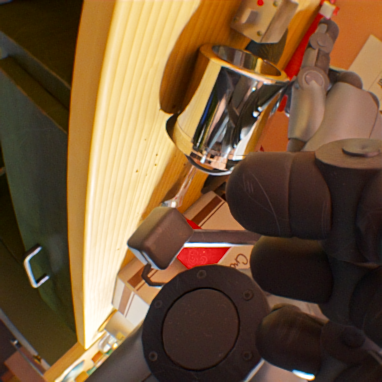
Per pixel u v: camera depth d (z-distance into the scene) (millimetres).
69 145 220
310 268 58
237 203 51
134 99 201
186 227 146
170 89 232
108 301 569
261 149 266
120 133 217
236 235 163
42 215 362
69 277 434
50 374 715
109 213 297
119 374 93
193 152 230
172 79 224
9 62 260
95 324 617
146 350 92
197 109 216
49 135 246
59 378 720
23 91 241
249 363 76
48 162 273
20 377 2744
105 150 215
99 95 172
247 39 279
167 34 177
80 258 334
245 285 90
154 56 184
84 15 145
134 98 200
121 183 276
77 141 211
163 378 84
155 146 283
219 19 212
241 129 215
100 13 138
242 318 84
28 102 242
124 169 262
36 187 327
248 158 52
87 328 576
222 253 461
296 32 392
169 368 85
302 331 64
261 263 63
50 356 748
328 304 59
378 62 425
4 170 792
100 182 241
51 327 802
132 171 278
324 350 58
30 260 572
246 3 215
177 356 86
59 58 246
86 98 180
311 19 405
